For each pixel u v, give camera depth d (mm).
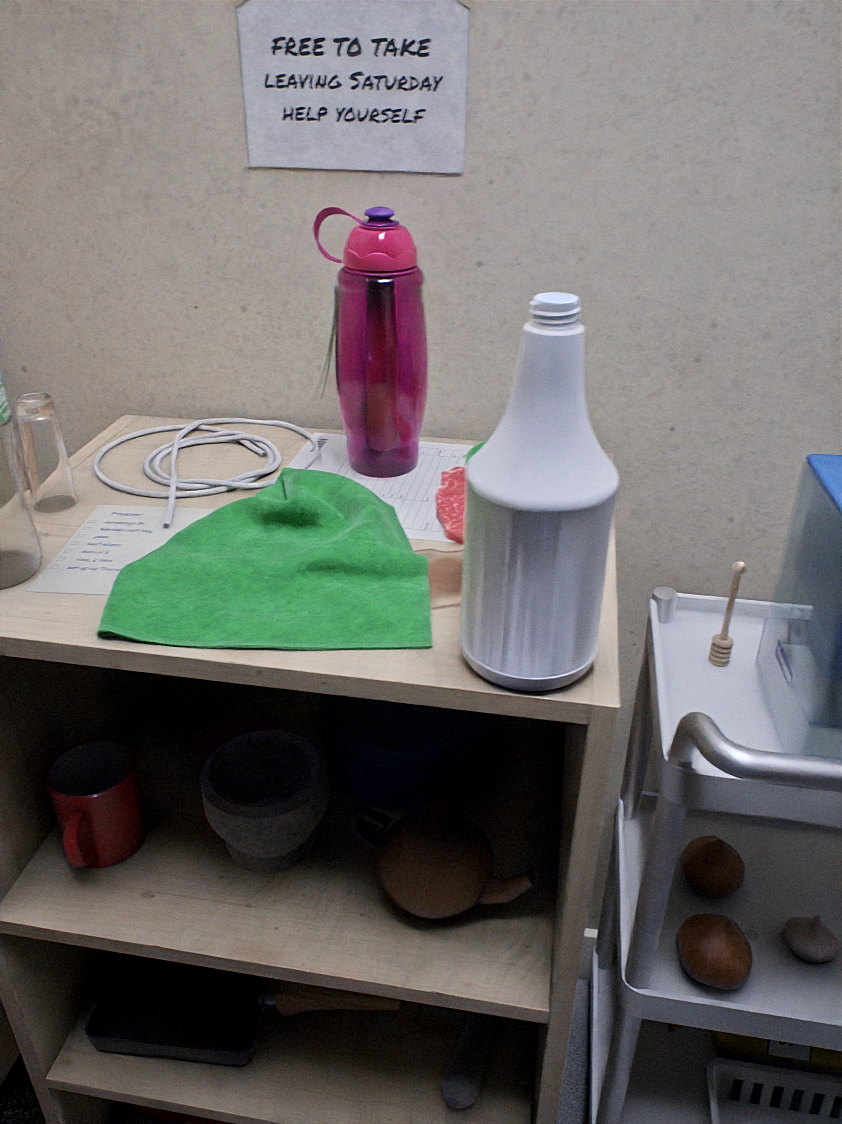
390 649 623
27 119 880
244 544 716
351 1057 955
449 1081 899
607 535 544
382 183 853
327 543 693
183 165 876
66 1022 969
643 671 959
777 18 736
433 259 879
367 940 791
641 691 971
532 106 799
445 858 770
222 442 939
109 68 844
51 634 635
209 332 957
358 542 690
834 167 782
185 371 985
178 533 728
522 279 874
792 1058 1019
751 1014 831
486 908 822
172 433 959
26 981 881
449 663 609
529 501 509
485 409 947
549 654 561
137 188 895
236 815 797
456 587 693
